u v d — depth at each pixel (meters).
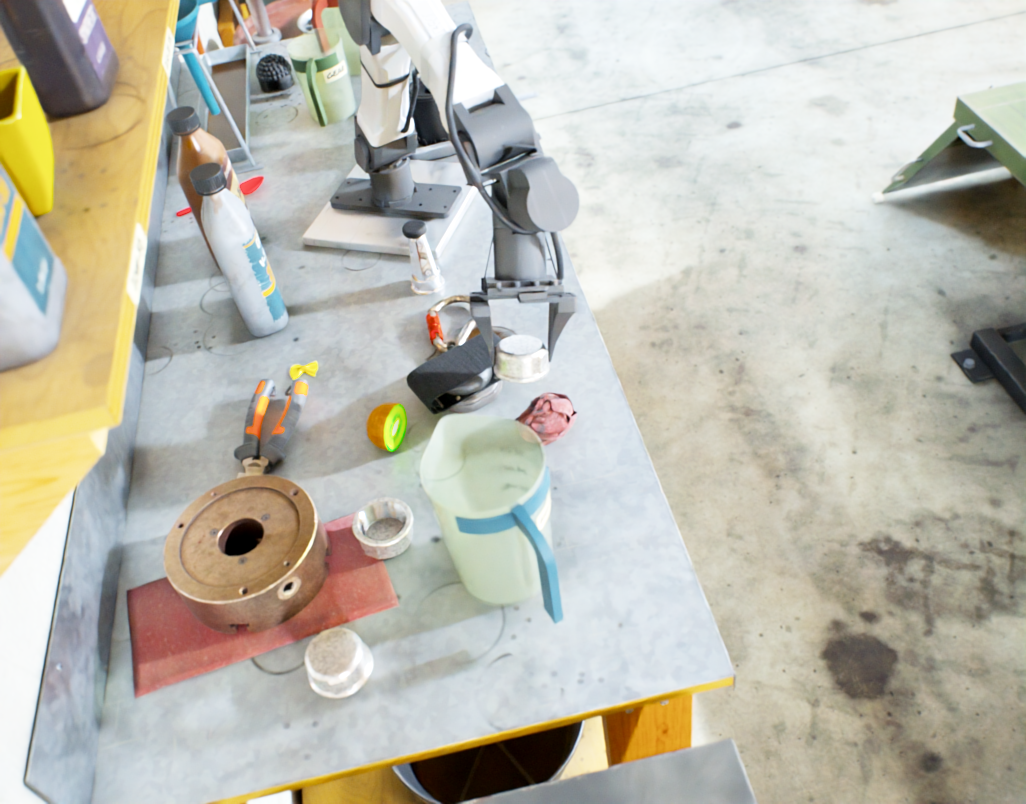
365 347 1.247
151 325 1.341
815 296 2.511
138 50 0.940
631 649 0.896
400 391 1.180
